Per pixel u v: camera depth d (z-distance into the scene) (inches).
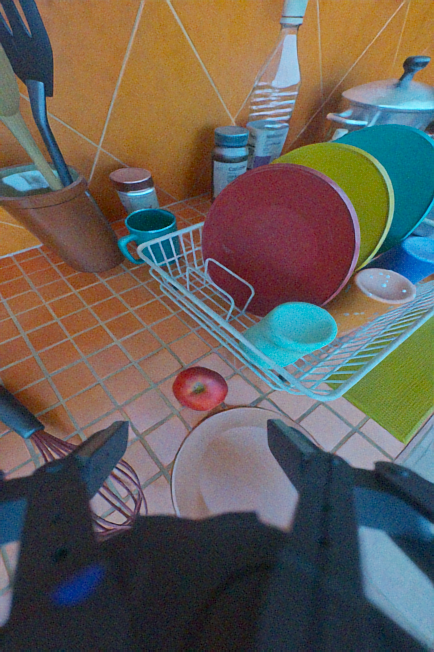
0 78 5.35
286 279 8.39
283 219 6.99
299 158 7.33
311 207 6.04
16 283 13.45
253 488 7.65
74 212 9.85
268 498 7.50
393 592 28.56
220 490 7.61
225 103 14.38
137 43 10.03
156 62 10.92
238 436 8.57
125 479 8.02
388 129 7.61
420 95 13.30
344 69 17.16
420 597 28.35
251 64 13.31
